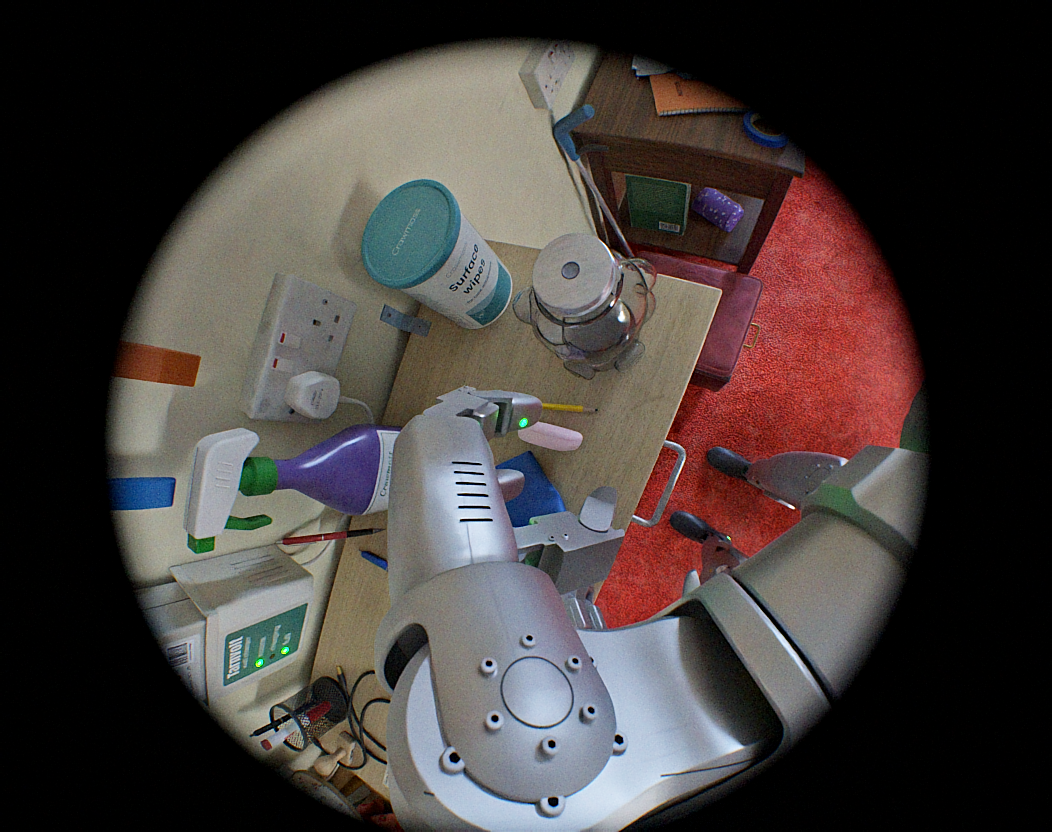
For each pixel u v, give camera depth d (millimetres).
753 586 79
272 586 362
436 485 116
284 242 314
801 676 59
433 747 59
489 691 65
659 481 1163
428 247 306
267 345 316
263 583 361
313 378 351
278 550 427
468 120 442
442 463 123
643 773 60
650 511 1172
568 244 247
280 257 317
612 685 77
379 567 505
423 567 101
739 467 1032
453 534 108
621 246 1075
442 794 52
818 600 66
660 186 782
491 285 388
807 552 75
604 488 193
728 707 69
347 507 368
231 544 380
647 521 474
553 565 142
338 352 388
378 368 493
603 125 614
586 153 702
